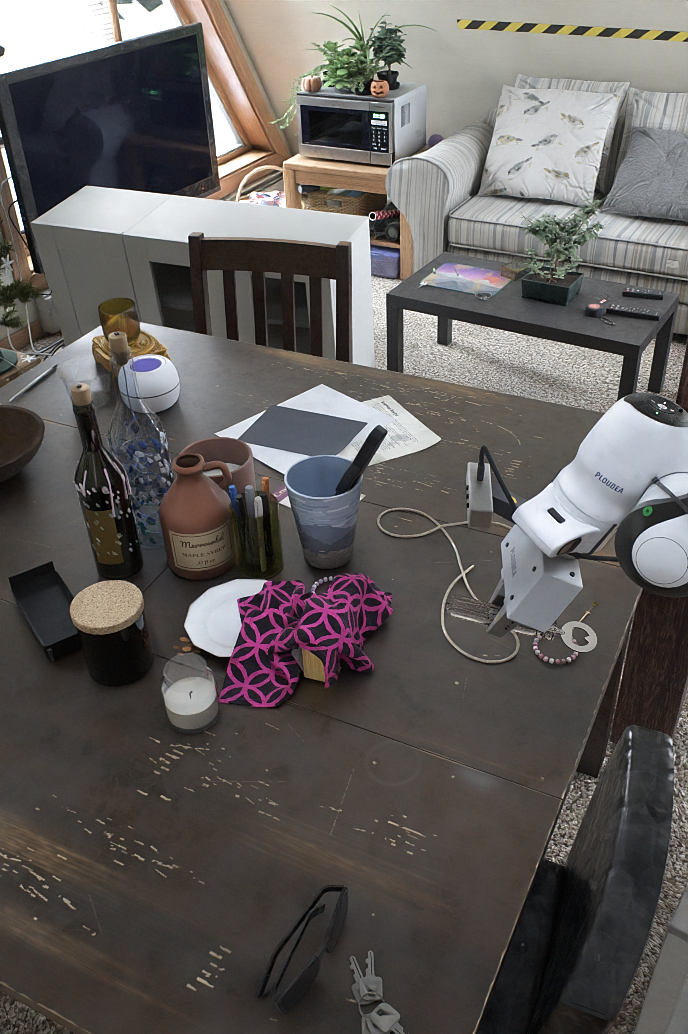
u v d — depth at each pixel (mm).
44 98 3575
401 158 4580
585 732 1179
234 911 997
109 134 3908
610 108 4184
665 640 2061
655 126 4162
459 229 4215
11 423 1767
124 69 3877
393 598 1397
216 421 1837
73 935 980
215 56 5050
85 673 1291
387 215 4674
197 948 964
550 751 1156
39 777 1149
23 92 3486
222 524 1405
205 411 1871
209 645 1306
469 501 1011
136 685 1270
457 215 4207
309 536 1413
